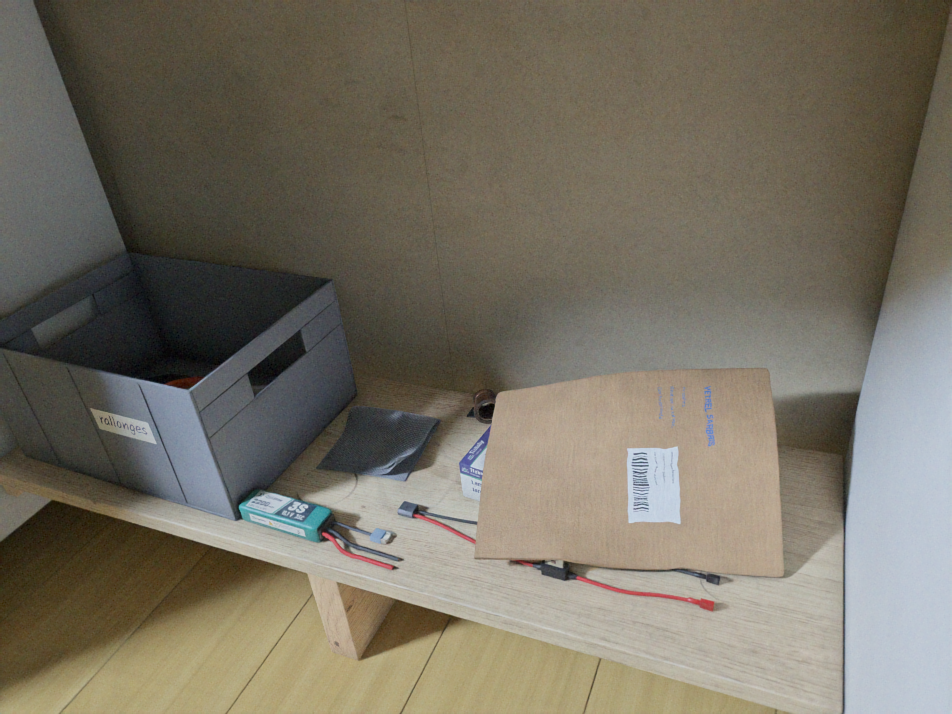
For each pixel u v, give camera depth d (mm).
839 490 791
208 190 1049
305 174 969
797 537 742
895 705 425
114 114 1041
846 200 731
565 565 721
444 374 1062
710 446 739
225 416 791
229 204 1048
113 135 1063
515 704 825
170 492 862
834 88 684
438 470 878
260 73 913
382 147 902
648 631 666
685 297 853
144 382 762
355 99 881
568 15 739
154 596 1005
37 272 995
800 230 763
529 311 947
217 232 1086
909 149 687
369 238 984
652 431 759
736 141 741
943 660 344
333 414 979
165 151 1041
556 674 851
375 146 905
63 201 1016
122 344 1084
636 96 755
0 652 949
